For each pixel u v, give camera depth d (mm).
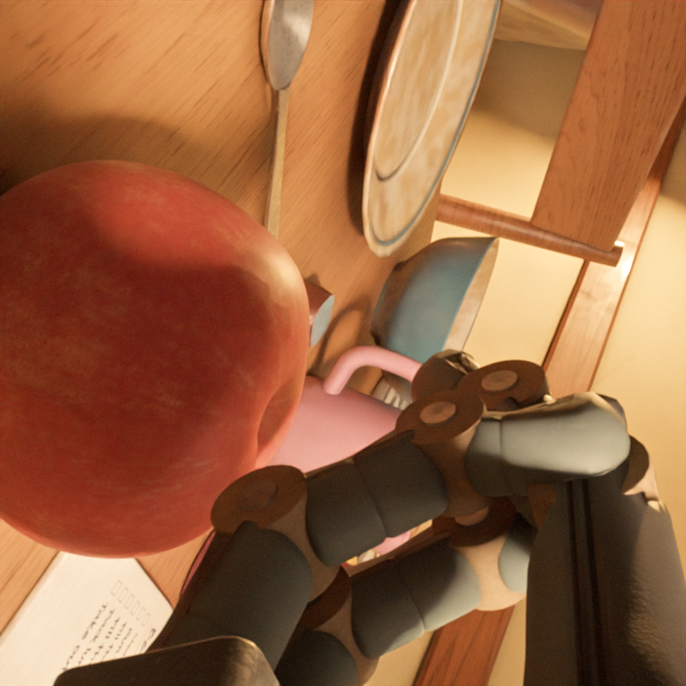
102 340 125
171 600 385
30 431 128
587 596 82
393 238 446
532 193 1115
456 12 435
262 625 91
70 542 141
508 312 981
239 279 140
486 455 103
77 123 181
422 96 439
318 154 334
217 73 231
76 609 275
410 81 405
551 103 1244
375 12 332
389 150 419
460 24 443
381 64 353
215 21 219
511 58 1317
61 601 261
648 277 1021
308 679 102
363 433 413
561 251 811
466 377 134
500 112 1227
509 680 716
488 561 113
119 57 186
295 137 304
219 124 244
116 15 179
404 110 416
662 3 584
